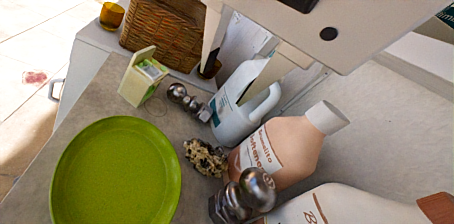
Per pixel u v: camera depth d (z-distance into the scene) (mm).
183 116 492
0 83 1131
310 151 286
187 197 333
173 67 665
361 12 67
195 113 488
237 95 457
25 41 1466
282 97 486
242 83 455
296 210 247
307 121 299
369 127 307
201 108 481
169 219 271
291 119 324
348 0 69
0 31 1430
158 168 342
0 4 1648
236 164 379
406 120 277
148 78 396
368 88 330
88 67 621
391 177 268
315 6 77
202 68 186
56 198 235
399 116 284
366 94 329
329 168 332
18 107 1075
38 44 1506
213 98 562
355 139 316
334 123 273
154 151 365
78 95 692
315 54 85
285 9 86
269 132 341
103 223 248
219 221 313
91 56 597
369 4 65
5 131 963
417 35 123
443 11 195
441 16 195
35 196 241
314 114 291
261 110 413
